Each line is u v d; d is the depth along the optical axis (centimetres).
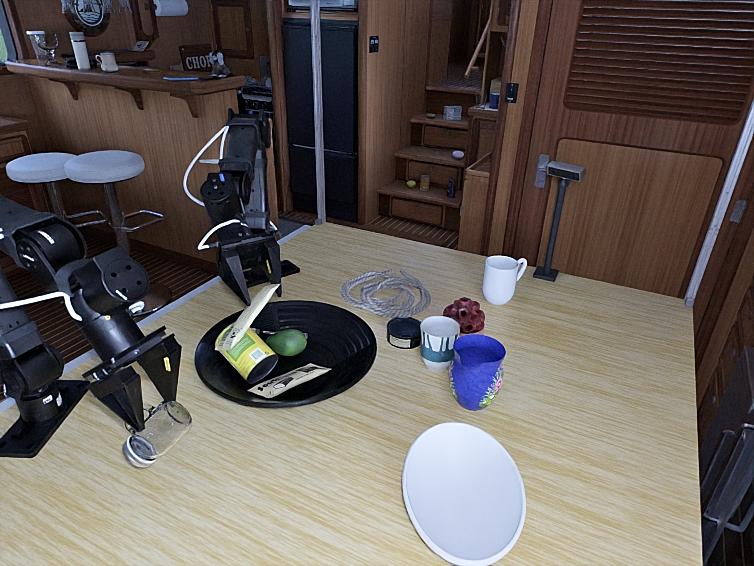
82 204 375.6
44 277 68.1
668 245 201.9
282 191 429.8
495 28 357.8
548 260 145.5
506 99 205.4
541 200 216.4
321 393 94.7
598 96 191.3
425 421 96.3
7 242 68.1
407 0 394.1
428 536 71.4
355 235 171.0
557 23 187.4
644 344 119.6
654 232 202.3
